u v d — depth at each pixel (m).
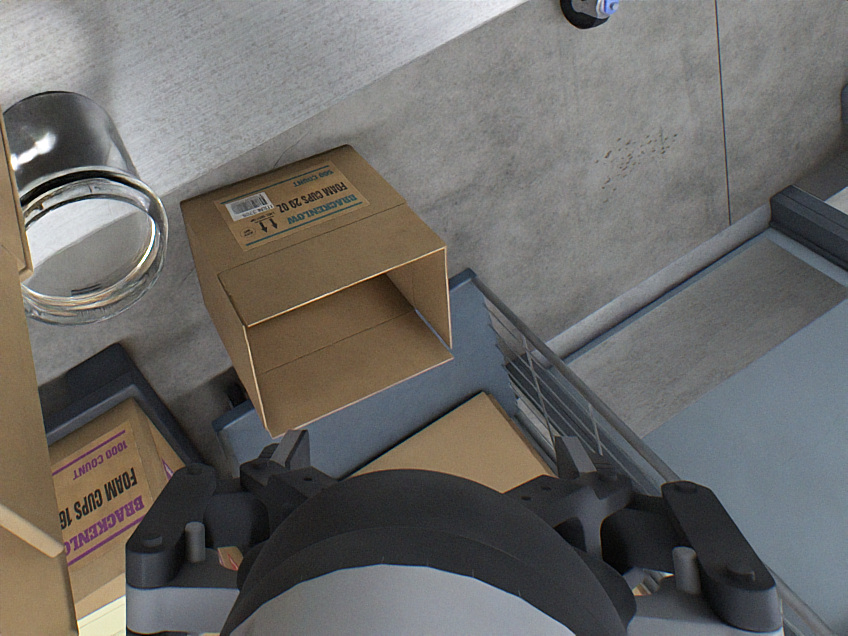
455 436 1.921
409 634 0.097
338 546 0.125
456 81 1.791
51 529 0.177
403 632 0.097
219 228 1.537
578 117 1.988
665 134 2.142
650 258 2.339
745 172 2.351
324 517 0.140
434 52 1.735
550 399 2.145
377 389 1.488
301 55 0.527
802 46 2.218
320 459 1.875
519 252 2.105
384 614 0.102
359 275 1.365
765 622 0.150
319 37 0.526
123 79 0.485
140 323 1.721
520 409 2.055
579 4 1.739
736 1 2.041
